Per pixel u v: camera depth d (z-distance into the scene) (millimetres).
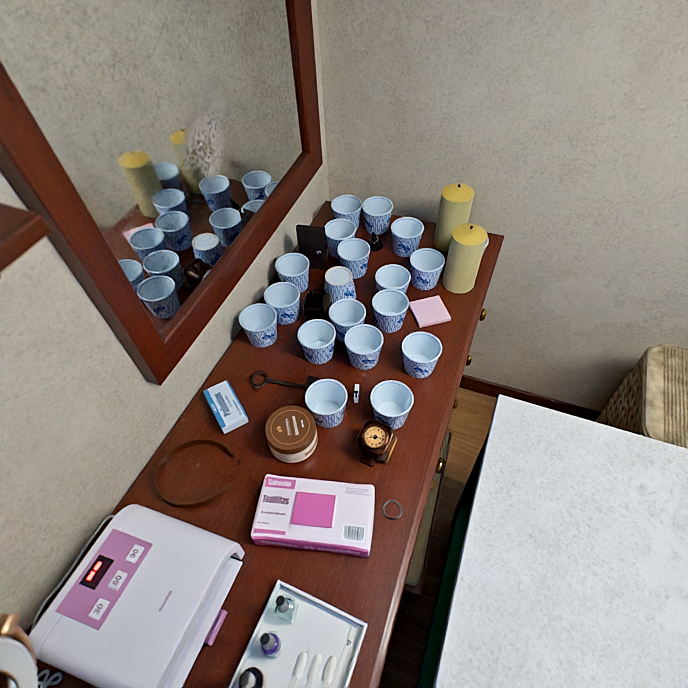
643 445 929
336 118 1233
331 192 1406
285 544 780
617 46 942
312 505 789
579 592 782
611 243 1226
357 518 780
